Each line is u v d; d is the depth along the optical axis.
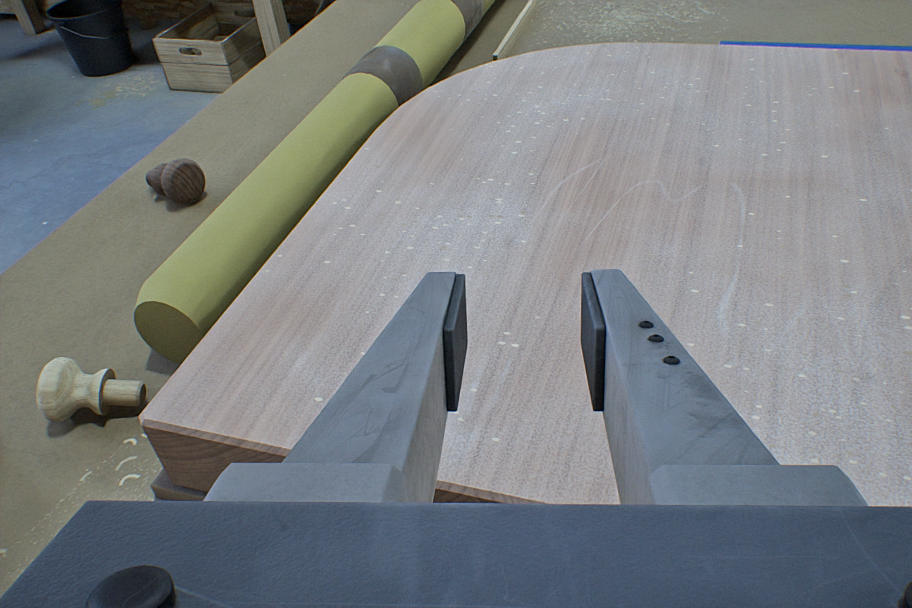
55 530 0.316
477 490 0.256
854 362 0.286
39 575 0.061
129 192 0.530
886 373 0.280
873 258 0.332
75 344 0.408
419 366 0.121
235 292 0.374
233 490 0.083
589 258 0.348
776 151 0.407
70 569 0.062
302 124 0.475
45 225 2.248
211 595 0.058
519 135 0.444
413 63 0.558
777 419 0.268
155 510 0.069
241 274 0.380
